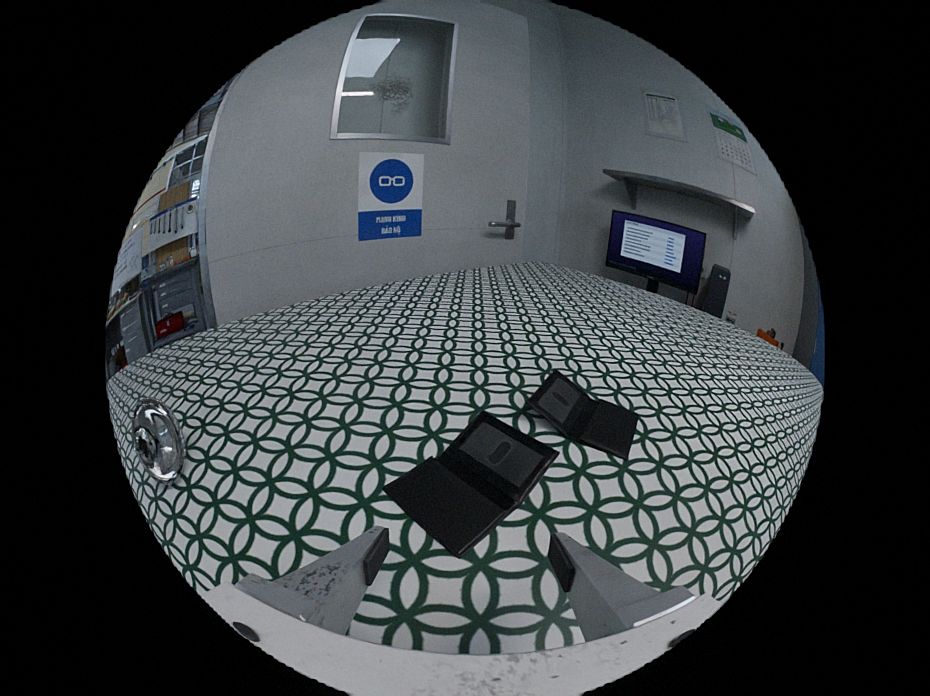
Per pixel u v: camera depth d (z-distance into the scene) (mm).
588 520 191
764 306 958
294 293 760
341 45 456
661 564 144
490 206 1014
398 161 770
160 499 131
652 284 1347
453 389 341
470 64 708
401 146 753
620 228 1313
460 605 135
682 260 1127
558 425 278
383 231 842
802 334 691
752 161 670
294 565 141
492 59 730
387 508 198
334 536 170
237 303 666
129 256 1444
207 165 488
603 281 907
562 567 94
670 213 1237
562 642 106
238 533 148
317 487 206
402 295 645
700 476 213
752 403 311
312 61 447
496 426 258
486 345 444
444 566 160
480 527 184
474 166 912
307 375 348
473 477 229
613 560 157
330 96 559
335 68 508
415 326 496
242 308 680
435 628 120
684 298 1327
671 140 1045
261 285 693
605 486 219
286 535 161
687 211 1160
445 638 113
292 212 667
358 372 362
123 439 151
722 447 243
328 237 756
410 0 378
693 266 1093
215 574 104
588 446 262
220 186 505
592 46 991
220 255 587
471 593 143
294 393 313
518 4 718
